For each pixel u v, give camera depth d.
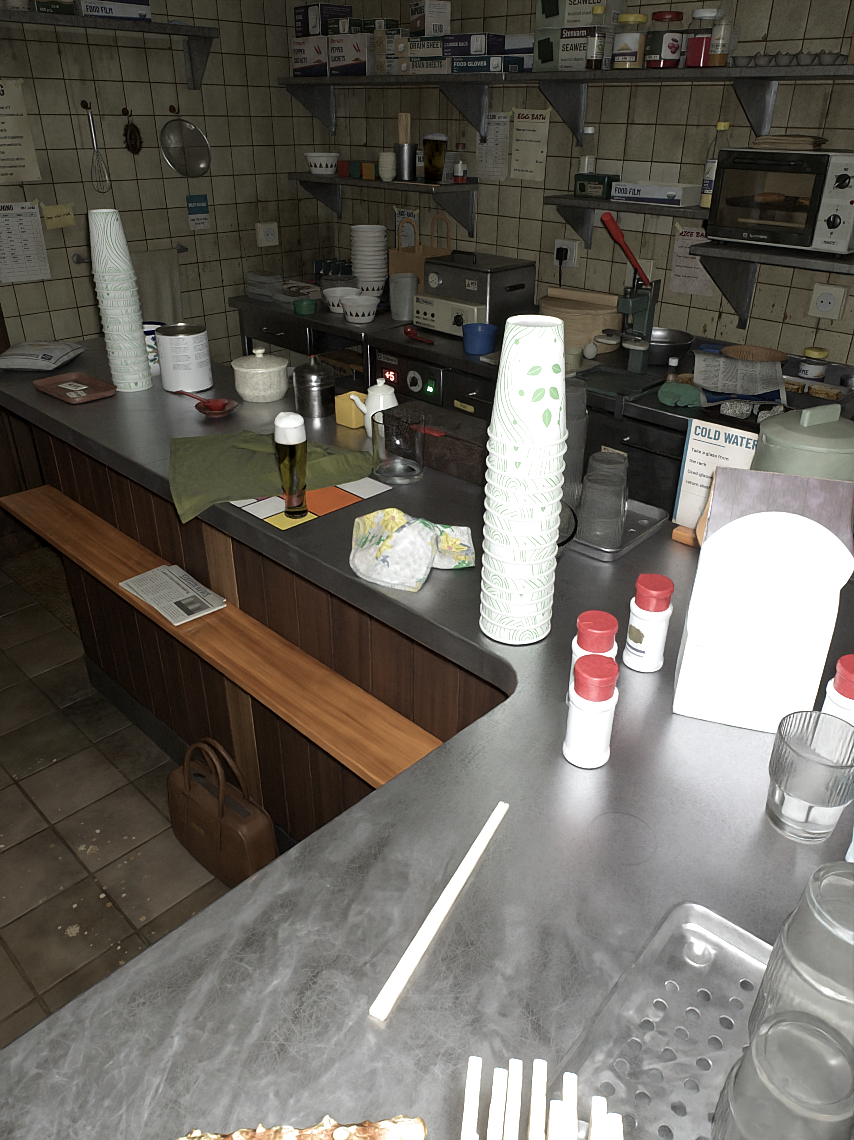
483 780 0.708
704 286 2.512
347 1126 0.451
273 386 1.596
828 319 2.301
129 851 1.849
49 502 1.950
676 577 1.023
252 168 3.211
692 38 2.107
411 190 2.884
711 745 0.751
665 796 0.694
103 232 1.522
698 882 0.616
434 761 0.727
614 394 2.197
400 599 0.968
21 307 2.781
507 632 0.885
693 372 2.286
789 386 2.182
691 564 1.053
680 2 2.289
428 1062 0.497
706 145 2.370
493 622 0.885
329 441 1.427
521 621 0.876
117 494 1.771
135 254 2.929
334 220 3.557
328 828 0.658
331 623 1.340
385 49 2.840
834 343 2.312
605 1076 0.484
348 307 2.899
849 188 1.865
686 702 0.779
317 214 3.497
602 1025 0.501
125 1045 0.504
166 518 1.639
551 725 0.772
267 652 1.423
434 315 2.773
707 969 0.546
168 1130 0.462
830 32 2.067
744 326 2.466
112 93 2.756
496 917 0.587
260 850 1.676
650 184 2.475
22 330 2.809
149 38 2.780
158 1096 0.478
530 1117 0.280
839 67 1.859
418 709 1.247
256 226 3.296
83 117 2.717
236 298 3.287
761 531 0.716
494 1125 0.268
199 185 3.081
